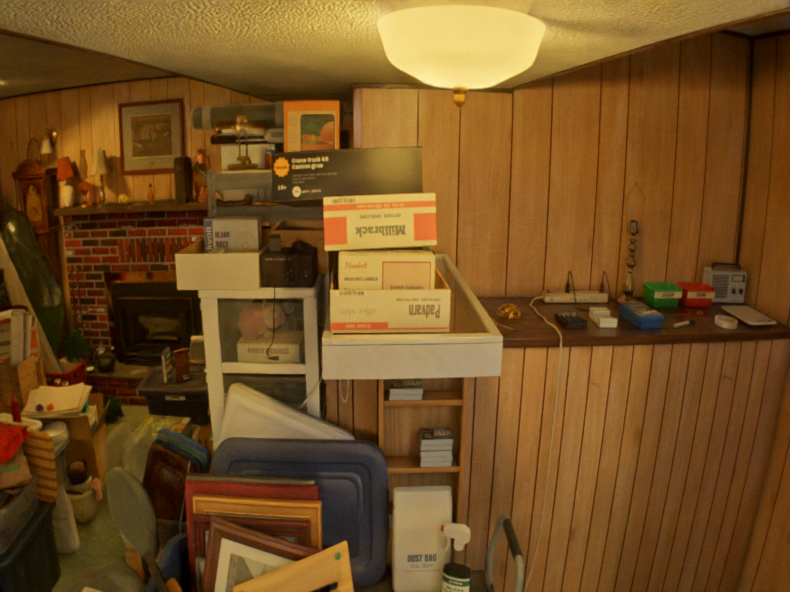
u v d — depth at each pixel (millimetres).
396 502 1575
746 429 1885
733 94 2043
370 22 902
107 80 4093
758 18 589
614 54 1064
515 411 1804
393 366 1243
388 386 1700
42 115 4215
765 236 1991
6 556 1992
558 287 2189
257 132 2294
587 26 833
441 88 1990
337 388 1758
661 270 2196
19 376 3034
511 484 1865
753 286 2081
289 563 1448
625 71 2011
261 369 1699
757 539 1960
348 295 1240
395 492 1582
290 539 1480
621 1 656
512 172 2081
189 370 3454
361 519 1665
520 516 1897
